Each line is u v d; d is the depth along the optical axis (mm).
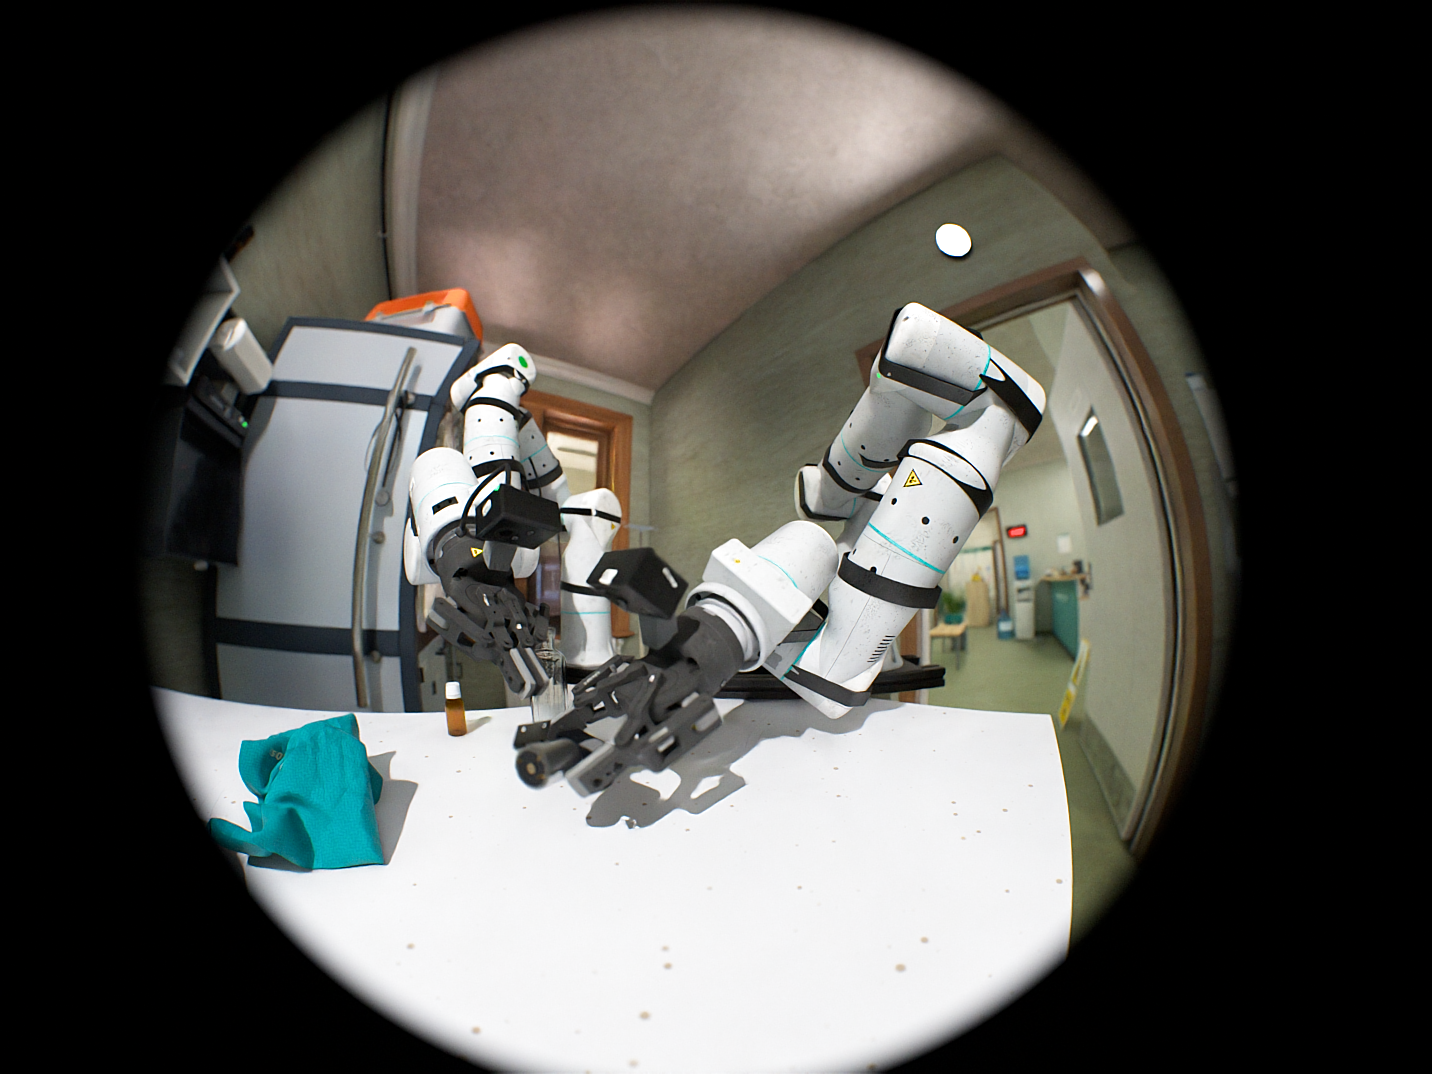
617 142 705
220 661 272
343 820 100
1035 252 464
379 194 481
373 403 620
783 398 1597
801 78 364
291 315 418
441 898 96
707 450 2136
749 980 71
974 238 646
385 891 80
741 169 862
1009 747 219
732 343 1967
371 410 619
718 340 2100
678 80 424
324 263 445
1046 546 3291
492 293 1482
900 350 223
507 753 315
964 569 7306
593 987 65
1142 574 456
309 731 125
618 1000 59
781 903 123
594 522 706
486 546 258
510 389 495
